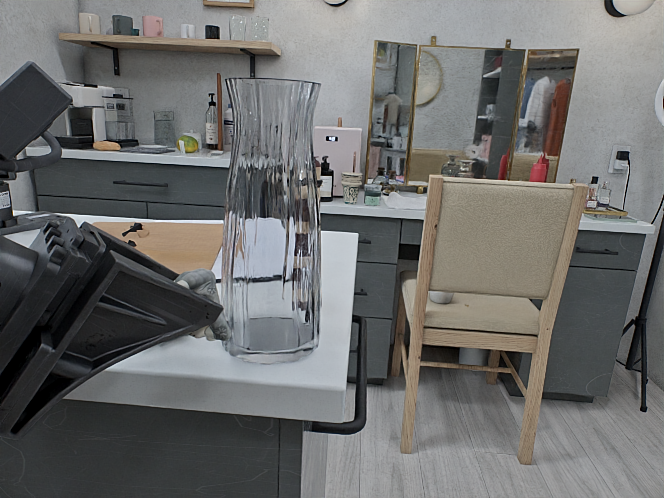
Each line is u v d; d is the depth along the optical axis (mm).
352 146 1722
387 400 1820
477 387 1943
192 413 349
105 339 252
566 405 1848
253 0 1889
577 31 1846
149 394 335
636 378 2079
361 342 592
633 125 1925
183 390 332
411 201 1795
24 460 372
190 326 280
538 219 1290
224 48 1815
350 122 2004
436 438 1616
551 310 1393
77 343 244
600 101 1910
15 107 207
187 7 1927
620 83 1886
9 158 211
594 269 1654
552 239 1312
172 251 594
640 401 1902
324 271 564
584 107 1920
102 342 252
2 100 204
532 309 1522
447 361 2142
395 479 1421
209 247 620
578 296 1686
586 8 1822
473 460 1519
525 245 1324
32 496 382
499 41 1876
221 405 333
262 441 351
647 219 2024
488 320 1447
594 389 1781
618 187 1997
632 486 1443
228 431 351
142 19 1813
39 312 218
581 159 1977
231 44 1764
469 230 1323
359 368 531
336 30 1909
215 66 1982
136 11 1946
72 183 1730
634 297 2123
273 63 1962
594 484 1443
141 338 264
